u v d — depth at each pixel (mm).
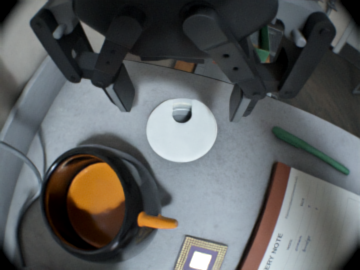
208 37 59
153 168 197
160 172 196
